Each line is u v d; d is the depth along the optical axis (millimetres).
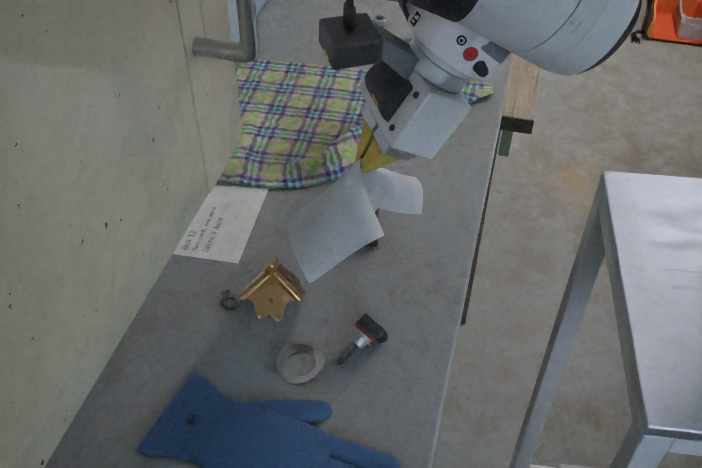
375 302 825
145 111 366
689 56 2851
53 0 279
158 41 366
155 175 390
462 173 984
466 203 942
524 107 1470
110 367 762
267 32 1241
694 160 2401
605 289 2007
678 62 2820
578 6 486
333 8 1301
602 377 1805
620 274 841
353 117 1064
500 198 2266
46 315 314
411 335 793
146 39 354
